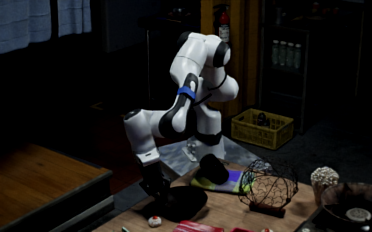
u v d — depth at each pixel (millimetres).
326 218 1890
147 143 2048
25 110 5221
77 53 6978
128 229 2021
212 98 2581
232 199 2213
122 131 4766
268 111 4820
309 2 5267
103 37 6749
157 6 7302
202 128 2637
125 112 5161
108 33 6704
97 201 3505
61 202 3236
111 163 4221
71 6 3178
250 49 4675
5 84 5918
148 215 2108
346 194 1995
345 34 5702
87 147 4479
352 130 4753
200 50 2186
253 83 4796
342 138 4604
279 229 2012
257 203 2122
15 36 2926
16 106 5317
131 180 3978
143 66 6450
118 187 3886
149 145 2050
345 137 4622
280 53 4725
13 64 5727
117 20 6772
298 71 4586
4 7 2813
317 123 4899
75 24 3199
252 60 4718
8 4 2837
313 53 5078
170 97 5514
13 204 3154
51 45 6330
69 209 3348
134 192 3816
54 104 5359
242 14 4408
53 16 6865
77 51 7063
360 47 5287
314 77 5672
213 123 2621
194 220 2075
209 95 2569
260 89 4803
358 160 4230
